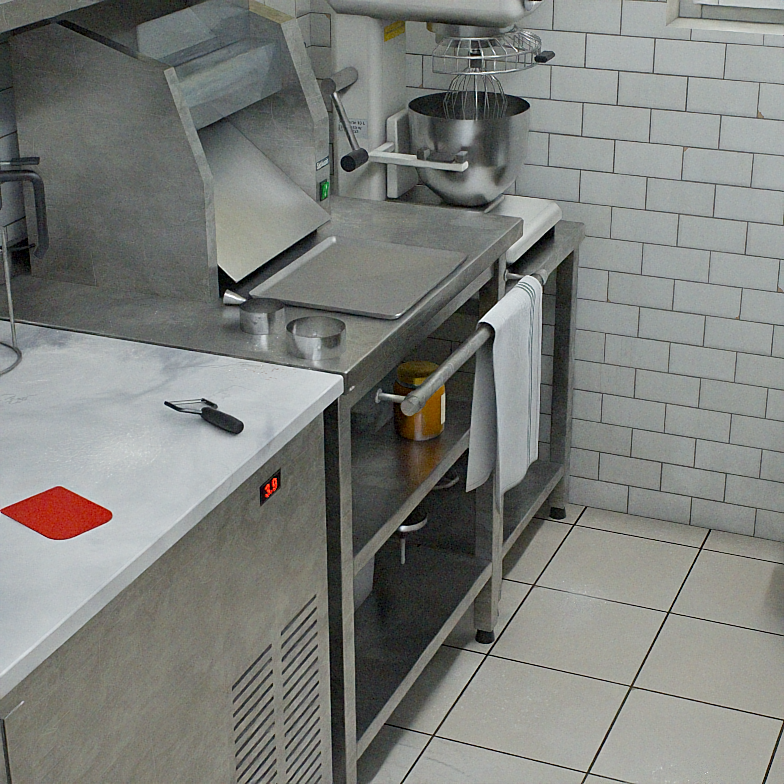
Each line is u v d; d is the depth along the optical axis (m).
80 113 2.571
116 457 2.092
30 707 1.741
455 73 3.159
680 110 3.444
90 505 1.967
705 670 3.247
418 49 3.625
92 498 1.987
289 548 2.326
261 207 2.803
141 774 2.000
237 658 2.219
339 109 3.230
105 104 2.546
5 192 2.728
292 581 2.354
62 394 2.279
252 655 2.264
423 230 2.950
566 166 3.592
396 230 2.951
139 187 2.579
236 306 2.596
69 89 2.562
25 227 2.796
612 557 3.668
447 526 3.492
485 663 3.275
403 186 3.424
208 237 2.570
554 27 3.484
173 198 2.562
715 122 3.425
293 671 2.408
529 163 3.623
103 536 1.899
